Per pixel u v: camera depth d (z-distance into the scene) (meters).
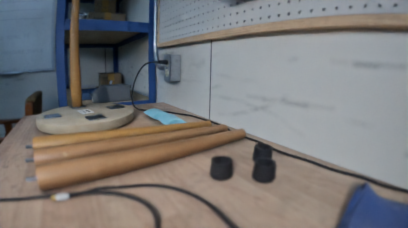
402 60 0.238
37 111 1.096
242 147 0.439
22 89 1.350
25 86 1.361
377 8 0.240
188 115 0.705
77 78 0.644
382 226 0.163
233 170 0.339
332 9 0.304
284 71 0.435
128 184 0.285
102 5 1.318
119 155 0.306
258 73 0.497
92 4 1.546
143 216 0.221
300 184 0.289
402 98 0.245
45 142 0.340
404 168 0.243
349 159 0.329
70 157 0.310
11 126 1.219
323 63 0.358
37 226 0.173
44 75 1.440
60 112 0.583
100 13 1.261
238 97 0.564
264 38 0.468
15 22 1.203
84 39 1.291
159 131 0.472
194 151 0.392
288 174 0.321
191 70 0.749
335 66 0.339
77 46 0.627
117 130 0.428
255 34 0.482
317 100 0.378
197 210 0.237
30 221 0.177
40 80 1.427
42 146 0.336
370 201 0.196
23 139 0.416
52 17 1.371
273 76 0.461
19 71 1.301
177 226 0.208
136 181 0.295
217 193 0.273
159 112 0.647
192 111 0.771
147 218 0.218
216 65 0.627
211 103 0.668
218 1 0.549
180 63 0.811
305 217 0.216
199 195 0.268
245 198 0.261
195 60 0.721
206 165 0.356
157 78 1.016
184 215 0.227
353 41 0.304
